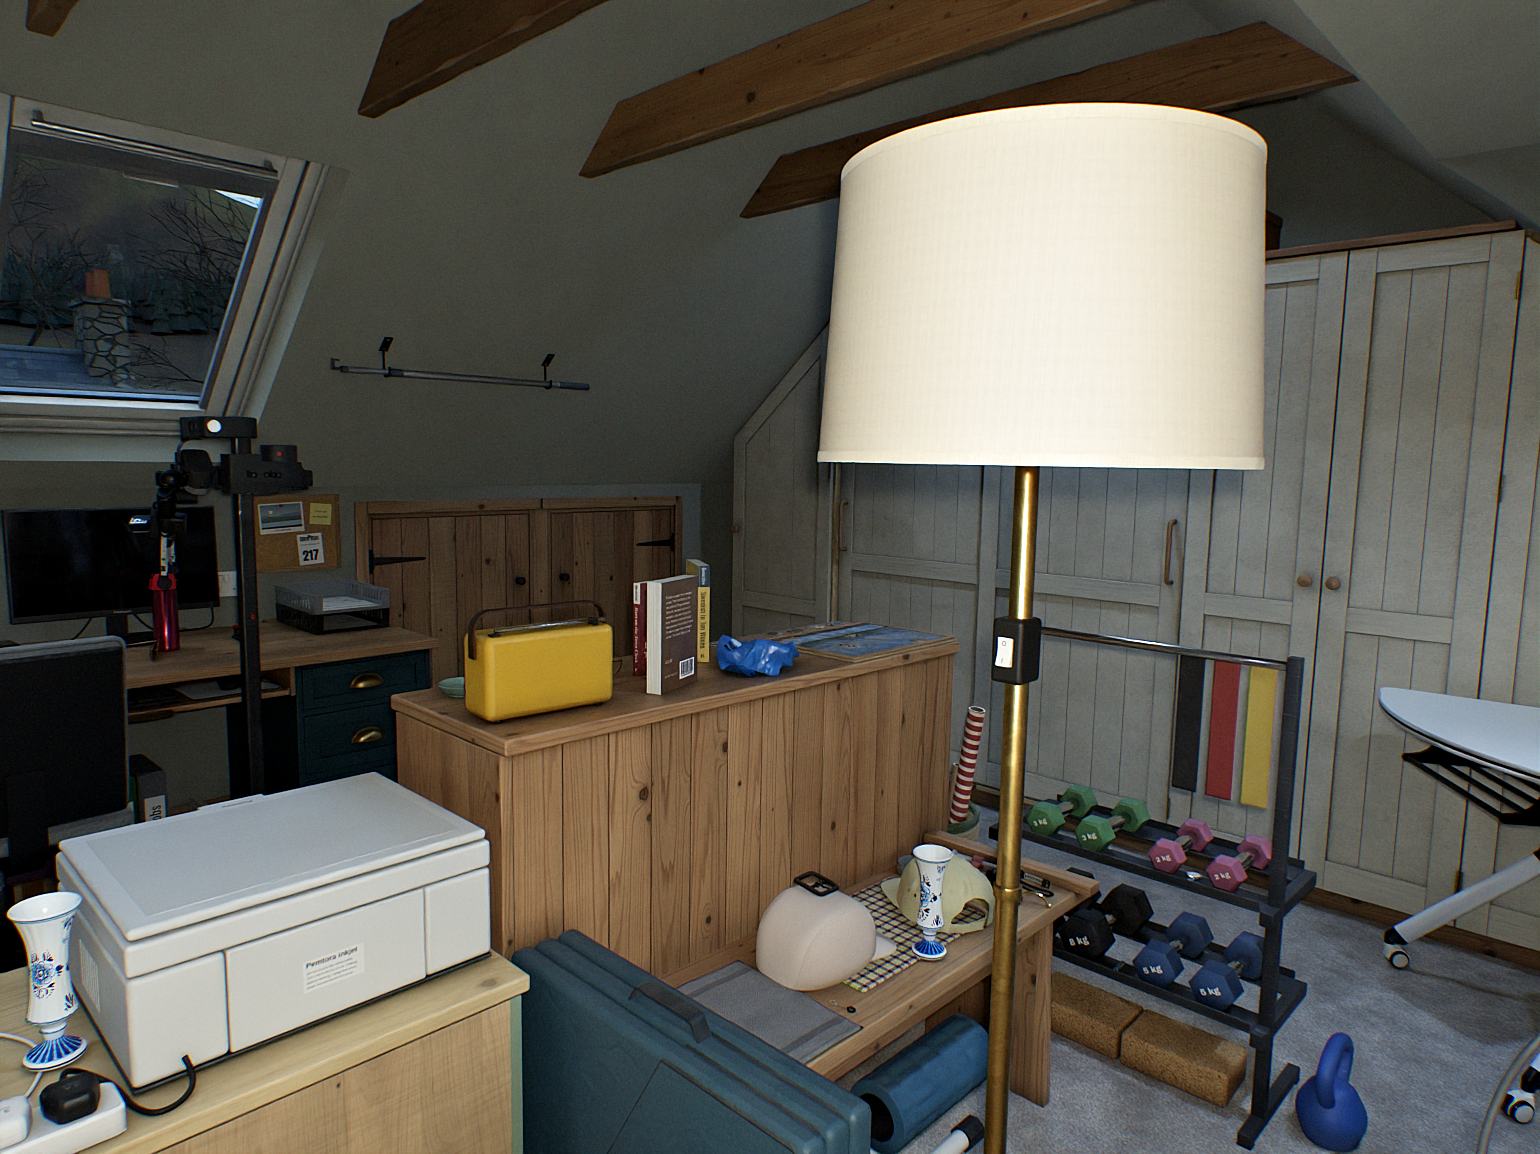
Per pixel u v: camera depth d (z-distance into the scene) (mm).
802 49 2246
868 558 4110
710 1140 1148
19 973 1319
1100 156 681
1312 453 2860
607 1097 1293
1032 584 886
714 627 4989
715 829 1772
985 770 3748
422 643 3083
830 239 3682
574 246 3106
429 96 2450
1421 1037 2296
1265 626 2990
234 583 3330
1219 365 714
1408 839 2764
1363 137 3258
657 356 3794
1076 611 3448
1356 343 2762
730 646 1925
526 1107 1444
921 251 732
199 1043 1111
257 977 1150
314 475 3449
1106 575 3361
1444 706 2421
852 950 1623
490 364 3388
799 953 1593
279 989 1170
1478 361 2576
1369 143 3250
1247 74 2197
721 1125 1132
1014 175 693
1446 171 2633
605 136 2772
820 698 1953
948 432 722
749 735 1814
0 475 2817
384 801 1458
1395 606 2747
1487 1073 2163
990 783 3736
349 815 1399
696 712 1690
